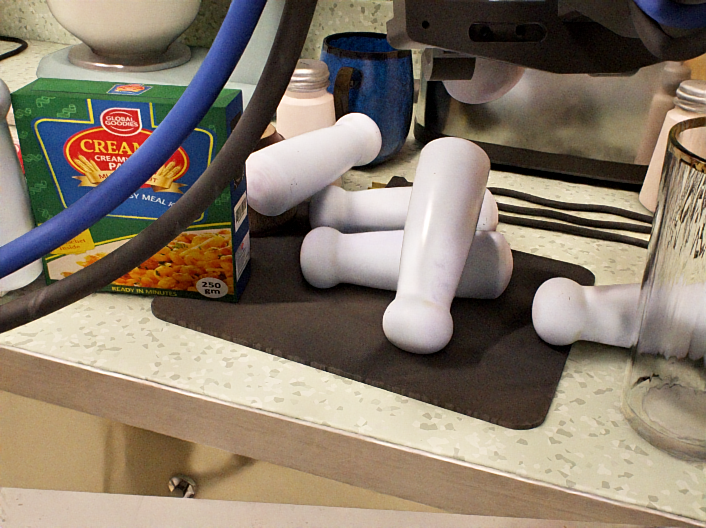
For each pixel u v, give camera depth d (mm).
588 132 686
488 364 458
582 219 634
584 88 670
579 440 409
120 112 450
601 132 682
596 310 458
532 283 544
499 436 409
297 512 324
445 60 329
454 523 323
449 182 467
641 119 669
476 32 306
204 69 145
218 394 429
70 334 472
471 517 326
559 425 419
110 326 481
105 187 152
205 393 431
